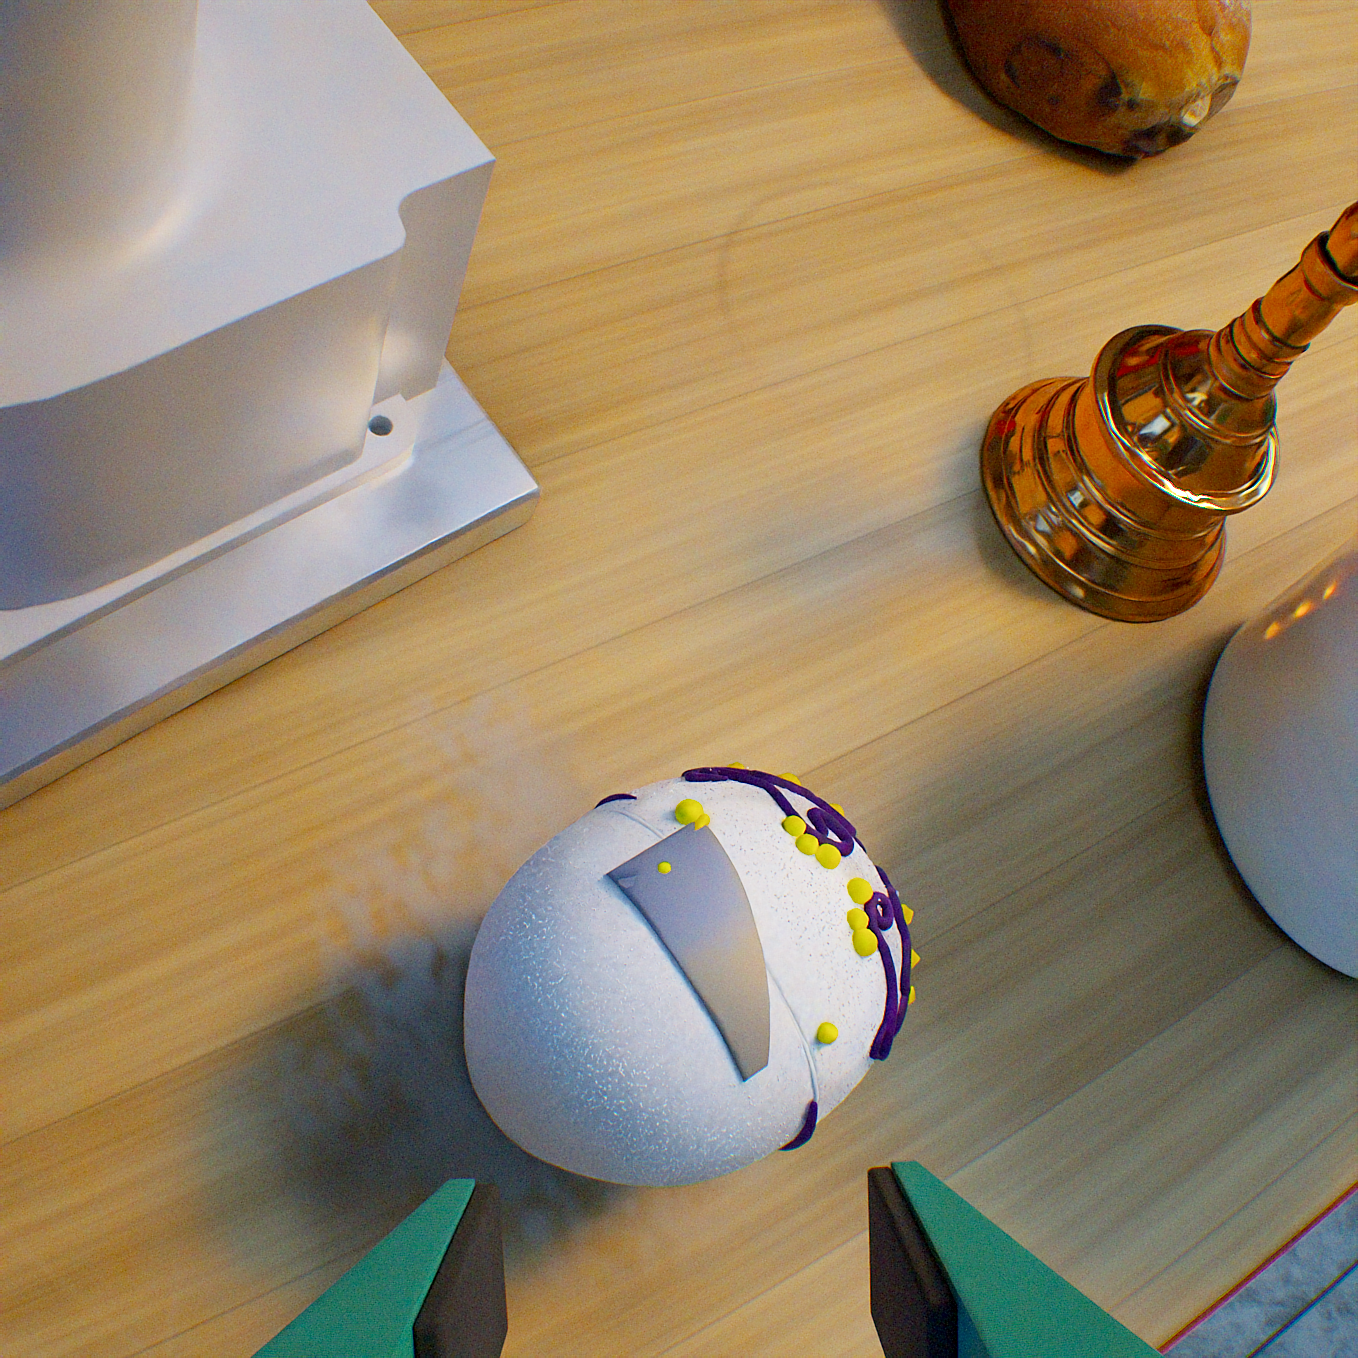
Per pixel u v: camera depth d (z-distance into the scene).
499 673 0.322
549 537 0.339
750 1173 0.292
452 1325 0.094
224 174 0.246
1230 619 0.383
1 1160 0.255
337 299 0.250
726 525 0.353
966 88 0.441
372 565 0.307
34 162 0.204
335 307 0.252
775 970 0.228
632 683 0.329
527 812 0.310
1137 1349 0.078
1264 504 0.404
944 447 0.380
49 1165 0.257
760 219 0.395
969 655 0.356
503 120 0.386
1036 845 0.340
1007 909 0.332
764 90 0.416
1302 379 0.430
